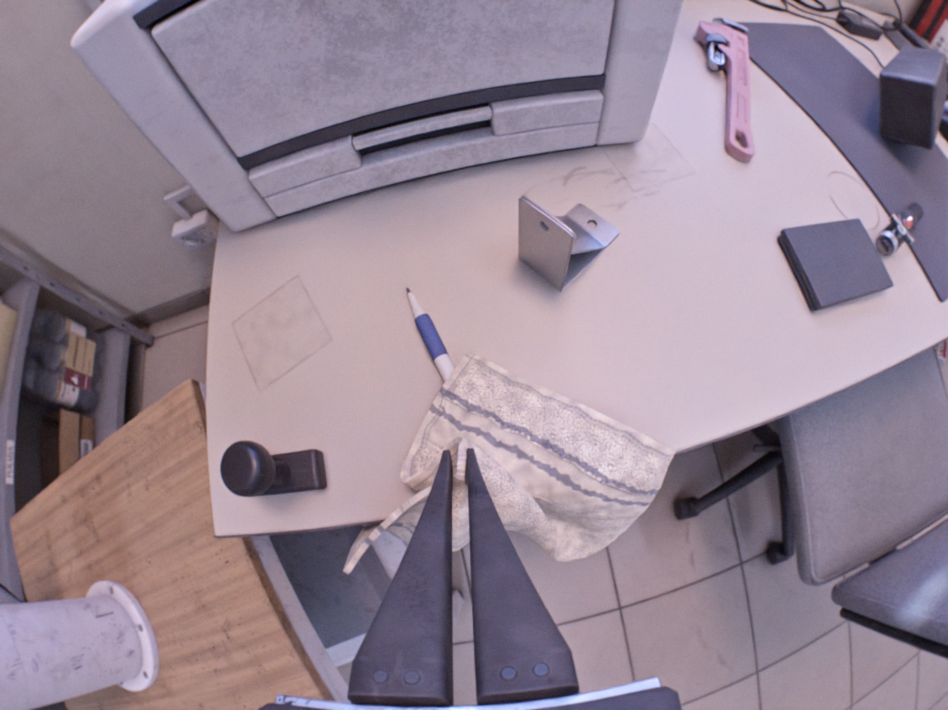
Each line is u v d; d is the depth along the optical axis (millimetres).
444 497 167
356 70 212
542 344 272
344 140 263
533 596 117
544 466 230
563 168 321
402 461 253
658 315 273
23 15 243
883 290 264
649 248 291
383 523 214
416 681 89
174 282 1031
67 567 287
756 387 249
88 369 913
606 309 277
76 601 223
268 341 288
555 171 320
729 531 849
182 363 1114
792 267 273
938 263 262
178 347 1134
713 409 248
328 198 306
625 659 769
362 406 267
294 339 287
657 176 313
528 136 290
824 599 742
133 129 557
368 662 95
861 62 382
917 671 565
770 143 324
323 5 166
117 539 300
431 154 289
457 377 254
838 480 453
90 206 664
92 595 268
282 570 331
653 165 318
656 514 885
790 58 373
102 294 954
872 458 452
